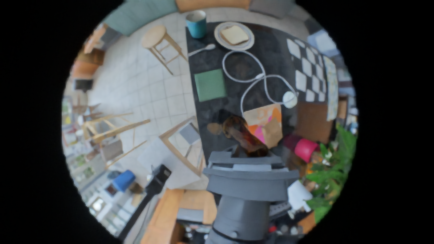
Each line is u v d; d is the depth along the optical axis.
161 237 0.483
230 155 0.091
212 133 0.355
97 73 1.009
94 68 0.823
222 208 0.052
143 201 0.198
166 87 1.163
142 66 1.063
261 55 0.257
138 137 1.434
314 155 0.257
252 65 0.274
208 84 0.295
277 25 0.686
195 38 0.251
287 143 0.356
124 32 0.620
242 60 0.271
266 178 0.051
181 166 0.425
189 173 0.437
